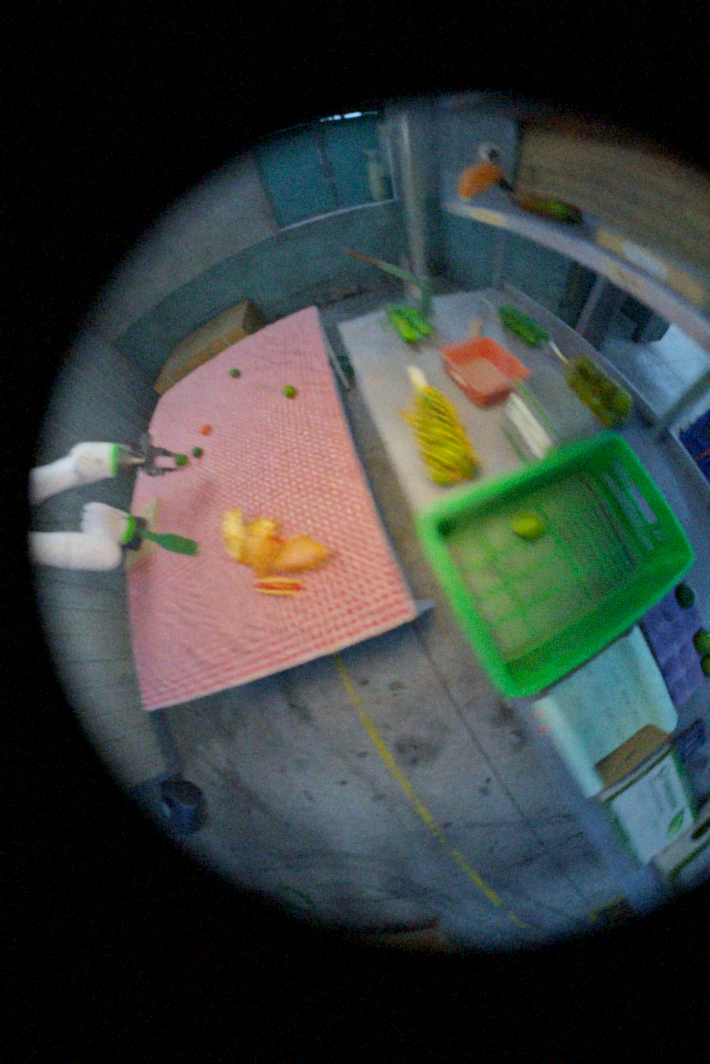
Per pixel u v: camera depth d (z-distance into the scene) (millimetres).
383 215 1574
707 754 324
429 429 510
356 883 620
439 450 452
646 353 2095
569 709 389
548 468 402
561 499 530
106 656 651
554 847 767
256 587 567
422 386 557
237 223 951
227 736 918
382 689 1116
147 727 692
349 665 1148
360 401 1700
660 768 287
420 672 1154
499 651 417
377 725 1048
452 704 1103
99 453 293
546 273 1322
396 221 1689
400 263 2207
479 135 695
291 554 542
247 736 941
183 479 676
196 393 844
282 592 539
